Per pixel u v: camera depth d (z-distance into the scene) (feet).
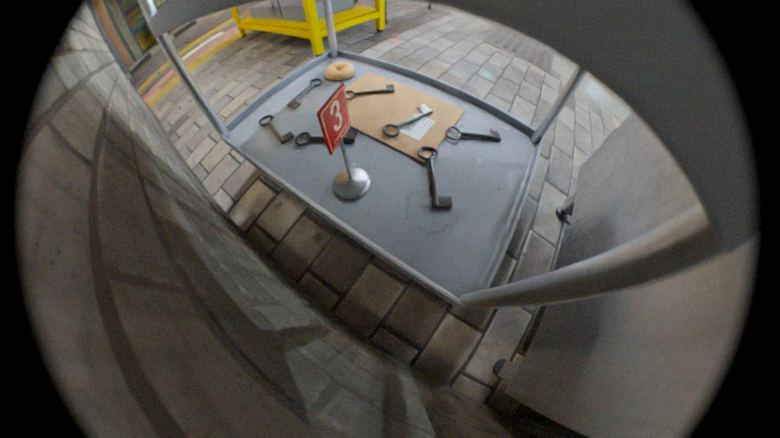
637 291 0.468
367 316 1.479
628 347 0.377
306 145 1.444
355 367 0.685
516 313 1.465
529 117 2.354
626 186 0.772
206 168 2.012
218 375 0.219
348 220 1.223
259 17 3.121
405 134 1.462
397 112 1.555
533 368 0.825
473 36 3.390
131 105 0.949
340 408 0.361
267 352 0.391
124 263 0.198
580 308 0.777
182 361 0.179
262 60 3.006
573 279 0.333
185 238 0.530
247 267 0.891
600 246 0.849
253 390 0.250
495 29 3.817
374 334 1.433
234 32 4.211
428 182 1.325
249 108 1.589
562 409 0.471
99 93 0.314
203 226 0.810
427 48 2.985
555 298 0.393
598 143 2.290
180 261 0.405
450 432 0.472
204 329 0.291
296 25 2.607
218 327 0.346
